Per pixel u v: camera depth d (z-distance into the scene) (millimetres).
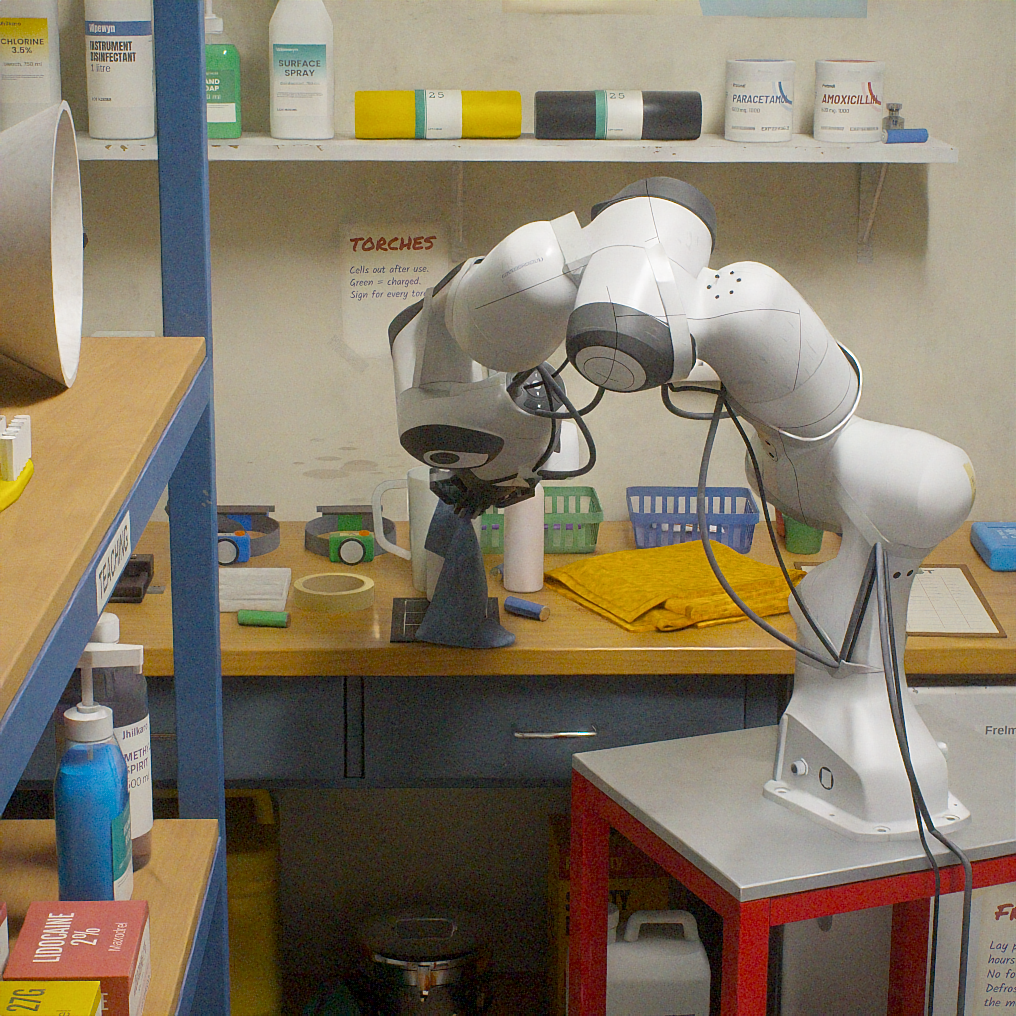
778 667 2680
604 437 3236
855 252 3181
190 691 1830
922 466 2174
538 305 2126
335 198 3142
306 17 2955
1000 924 2780
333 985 3073
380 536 3156
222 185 3133
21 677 988
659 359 2054
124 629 2727
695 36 3102
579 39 3098
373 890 3396
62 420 1452
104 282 3162
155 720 2698
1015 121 3142
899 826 2225
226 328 3182
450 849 3383
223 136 2990
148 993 1548
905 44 3112
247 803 3235
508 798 3366
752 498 3133
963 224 3175
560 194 3149
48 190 1456
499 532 3053
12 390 1547
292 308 3178
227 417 3213
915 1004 2669
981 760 2431
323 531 3167
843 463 2224
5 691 951
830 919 2728
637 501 3260
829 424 2150
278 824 3194
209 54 2962
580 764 2424
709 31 3101
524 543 2867
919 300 3200
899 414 3240
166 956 1604
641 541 3127
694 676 2703
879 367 3222
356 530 3185
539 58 3103
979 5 3102
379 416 3219
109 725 1605
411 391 2412
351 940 3415
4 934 1548
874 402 3234
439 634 2659
